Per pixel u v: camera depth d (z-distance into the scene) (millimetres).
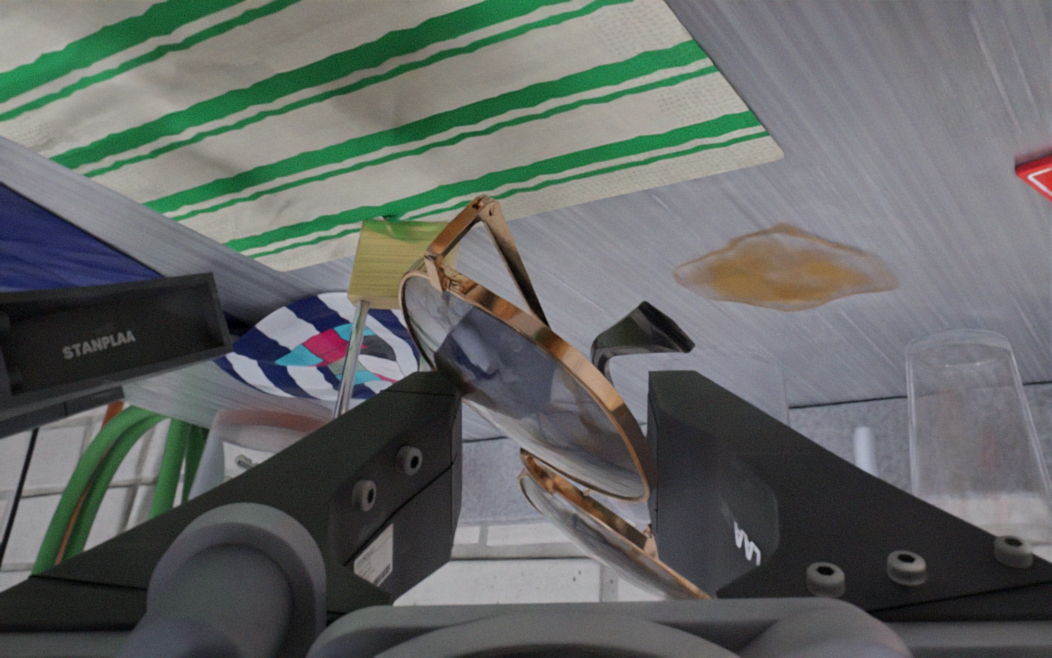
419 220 397
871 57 286
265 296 486
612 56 291
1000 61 284
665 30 279
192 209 402
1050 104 302
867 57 286
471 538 708
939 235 385
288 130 341
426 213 390
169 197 393
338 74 307
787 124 321
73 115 340
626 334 149
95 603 96
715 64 294
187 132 345
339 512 124
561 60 294
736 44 285
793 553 107
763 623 75
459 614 76
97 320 253
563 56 293
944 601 98
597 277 441
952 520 115
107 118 341
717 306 464
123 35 297
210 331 284
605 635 67
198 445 810
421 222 395
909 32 275
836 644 71
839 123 318
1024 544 106
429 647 67
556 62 295
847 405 583
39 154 369
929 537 111
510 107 320
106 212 411
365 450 136
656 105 313
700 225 389
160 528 112
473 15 277
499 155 347
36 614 94
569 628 67
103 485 874
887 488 124
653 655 66
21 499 1037
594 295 460
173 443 782
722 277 432
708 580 144
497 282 453
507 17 277
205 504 118
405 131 336
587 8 272
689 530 147
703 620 75
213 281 286
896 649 71
